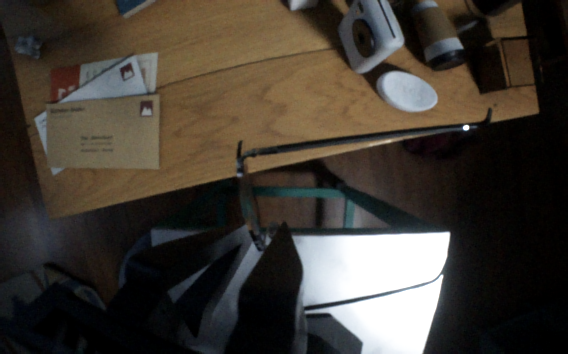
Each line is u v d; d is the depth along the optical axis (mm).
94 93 367
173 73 379
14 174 1068
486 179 1203
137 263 97
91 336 99
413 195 1186
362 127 402
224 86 385
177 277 101
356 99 397
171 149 390
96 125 372
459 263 1239
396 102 376
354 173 1161
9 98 1029
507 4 342
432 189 1189
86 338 98
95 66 367
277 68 387
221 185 933
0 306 1125
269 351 73
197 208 556
